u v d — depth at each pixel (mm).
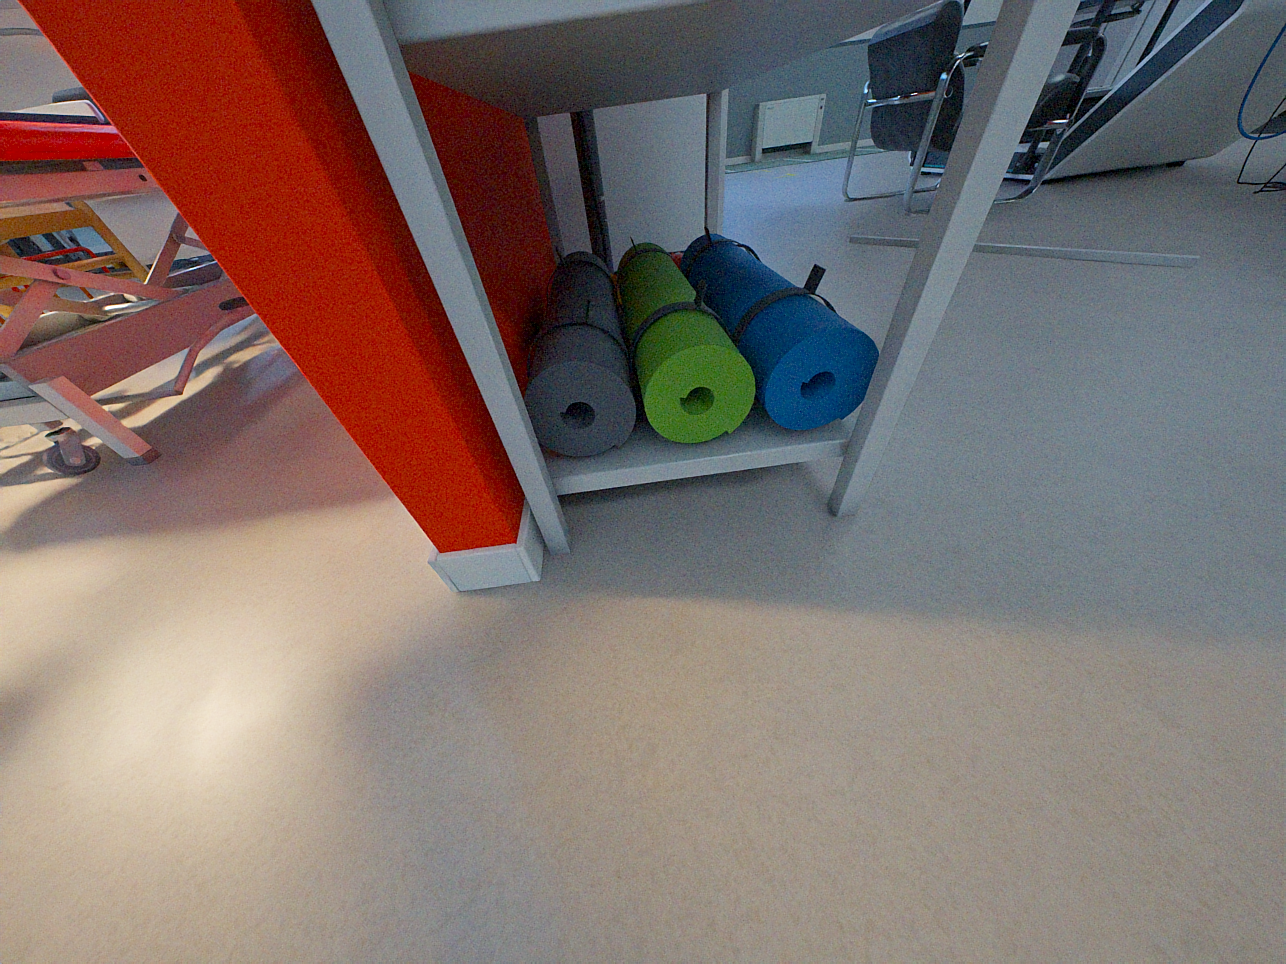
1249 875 273
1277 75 1682
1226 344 779
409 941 291
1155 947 254
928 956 261
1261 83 1710
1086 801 309
